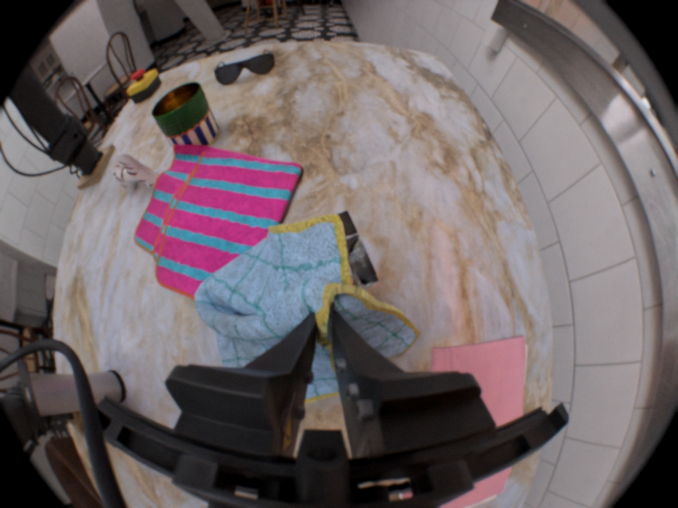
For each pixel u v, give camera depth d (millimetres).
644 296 92
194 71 360
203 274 213
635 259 114
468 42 375
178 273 219
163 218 238
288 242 125
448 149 307
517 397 192
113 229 232
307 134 293
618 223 146
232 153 270
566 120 204
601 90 91
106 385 140
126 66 1110
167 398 179
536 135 292
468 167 300
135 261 222
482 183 294
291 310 115
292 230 123
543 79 213
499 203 286
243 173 256
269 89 327
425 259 250
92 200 243
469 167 301
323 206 260
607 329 160
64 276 196
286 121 300
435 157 298
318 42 408
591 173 186
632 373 81
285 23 2048
